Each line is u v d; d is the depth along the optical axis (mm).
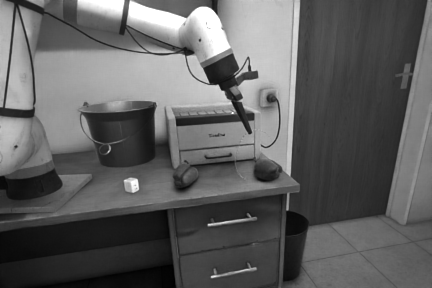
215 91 1463
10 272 1563
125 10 828
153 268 1746
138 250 1688
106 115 1074
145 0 1259
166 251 1733
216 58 823
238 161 1202
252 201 1017
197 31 798
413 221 2107
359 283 1578
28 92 693
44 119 1337
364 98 1840
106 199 914
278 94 1541
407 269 1668
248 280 1142
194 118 1093
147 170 1143
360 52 1725
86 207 868
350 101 1825
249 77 888
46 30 1219
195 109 1359
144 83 1376
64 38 1243
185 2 1295
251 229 1058
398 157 2045
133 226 1572
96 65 1305
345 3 1605
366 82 1803
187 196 916
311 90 1741
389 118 1934
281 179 1018
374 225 2104
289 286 1574
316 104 1781
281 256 1136
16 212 846
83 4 784
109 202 894
